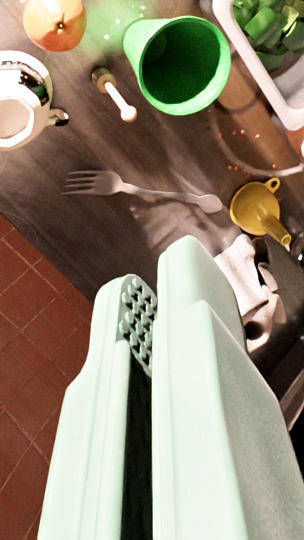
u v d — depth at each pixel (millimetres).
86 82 414
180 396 82
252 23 401
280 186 519
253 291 480
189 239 119
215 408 78
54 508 88
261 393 93
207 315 92
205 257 119
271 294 493
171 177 466
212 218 494
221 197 493
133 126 440
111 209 448
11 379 1408
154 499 78
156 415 84
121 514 83
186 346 88
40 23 344
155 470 79
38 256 1367
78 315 1452
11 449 1445
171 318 96
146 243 470
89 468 87
